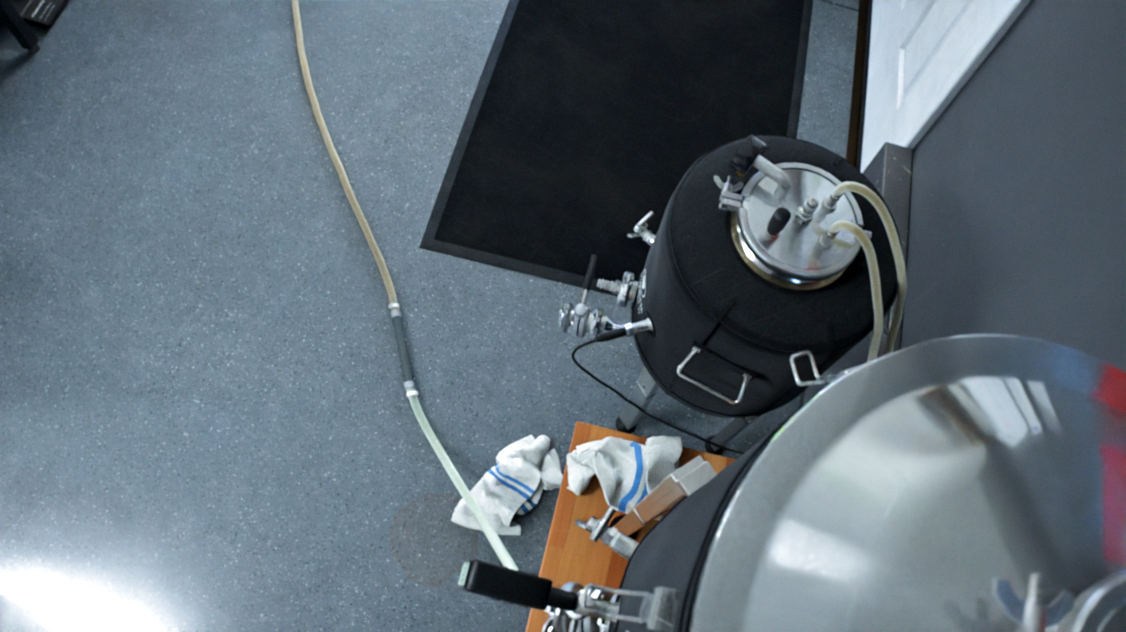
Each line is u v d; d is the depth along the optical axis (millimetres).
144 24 2151
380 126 2074
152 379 1785
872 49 2219
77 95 2049
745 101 2183
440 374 1845
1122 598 318
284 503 1711
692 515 553
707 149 2115
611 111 2135
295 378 1814
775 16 2309
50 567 1610
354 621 1635
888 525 383
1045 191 1107
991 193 1287
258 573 1652
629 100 2153
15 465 1682
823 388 1753
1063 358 458
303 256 1925
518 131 2089
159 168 1984
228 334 1839
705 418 1855
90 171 1967
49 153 1978
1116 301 883
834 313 1057
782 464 422
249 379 1804
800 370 1117
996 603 356
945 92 1541
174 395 1776
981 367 451
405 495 1740
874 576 371
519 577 667
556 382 1860
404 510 1728
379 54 2159
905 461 405
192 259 1900
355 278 1915
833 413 434
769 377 1146
